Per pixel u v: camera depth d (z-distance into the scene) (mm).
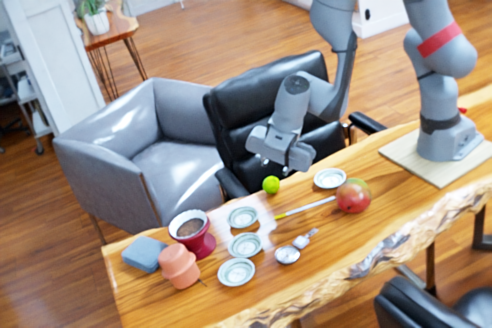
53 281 2639
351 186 1404
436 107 1445
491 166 1473
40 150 3888
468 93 3327
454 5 4729
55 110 2675
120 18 3888
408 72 3756
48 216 3170
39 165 3778
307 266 1308
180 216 1454
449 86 1427
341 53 1297
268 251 1386
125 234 2850
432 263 1951
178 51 5209
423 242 1337
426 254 1921
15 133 4392
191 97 2496
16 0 2355
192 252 1436
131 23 3689
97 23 3569
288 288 1260
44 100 2672
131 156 2558
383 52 4143
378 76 3801
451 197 1408
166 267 1290
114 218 2357
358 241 1343
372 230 1365
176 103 2539
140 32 6098
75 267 2699
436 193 1431
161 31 5936
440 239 2308
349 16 1266
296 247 1375
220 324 1211
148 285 1372
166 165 2392
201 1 6691
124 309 1315
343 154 1692
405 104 3379
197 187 2289
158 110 2636
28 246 2947
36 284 2646
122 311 1310
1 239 3067
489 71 3517
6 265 2837
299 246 1368
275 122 1379
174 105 2545
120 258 1491
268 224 1479
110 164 2078
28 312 2477
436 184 1445
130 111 2565
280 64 1918
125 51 5605
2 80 4674
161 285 1362
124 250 1464
